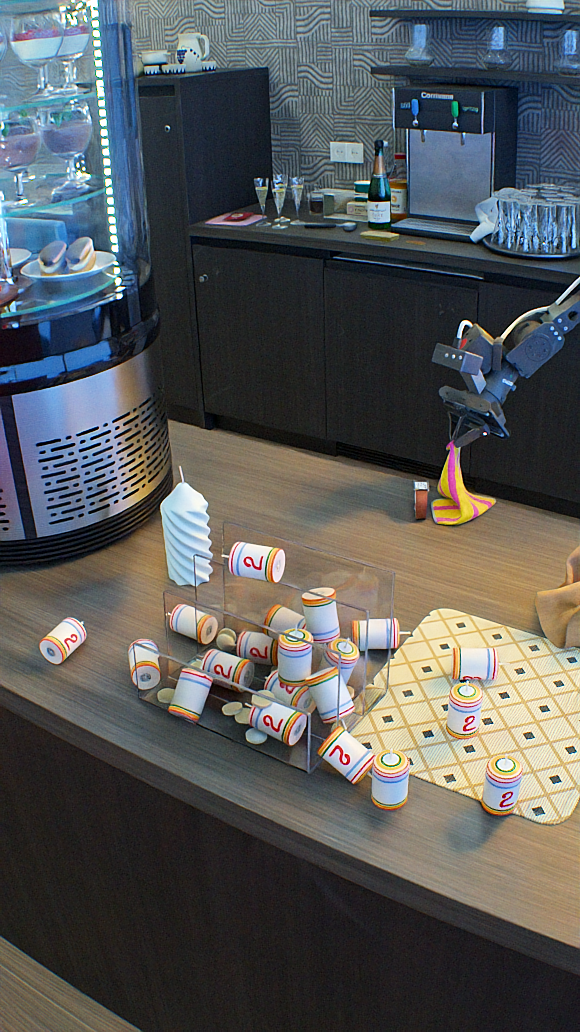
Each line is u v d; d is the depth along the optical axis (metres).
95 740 1.115
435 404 3.271
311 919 1.073
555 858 0.910
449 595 1.336
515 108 3.126
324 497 1.604
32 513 1.381
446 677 1.174
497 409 1.504
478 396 1.520
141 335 1.397
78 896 1.440
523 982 0.910
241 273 3.480
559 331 1.474
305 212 3.625
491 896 0.875
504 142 3.101
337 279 3.260
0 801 1.432
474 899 0.873
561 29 2.945
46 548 1.418
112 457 1.414
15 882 1.581
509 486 3.333
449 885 0.891
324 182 3.772
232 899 1.154
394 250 3.072
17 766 1.329
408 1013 1.061
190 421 4.047
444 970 0.976
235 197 3.709
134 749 1.083
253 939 1.178
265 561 1.079
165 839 1.175
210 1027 1.417
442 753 1.056
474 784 1.009
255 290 3.480
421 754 1.056
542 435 3.090
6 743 1.313
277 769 1.049
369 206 3.278
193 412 4.013
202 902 1.204
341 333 3.356
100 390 1.355
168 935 1.319
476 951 0.928
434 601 1.325
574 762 1.028
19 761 1.316
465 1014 0.997
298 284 3.362
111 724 1.123
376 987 1.070
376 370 3.345
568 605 1.227
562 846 0.924
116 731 1.111
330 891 1.021
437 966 0.979
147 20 3.847
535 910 0.855
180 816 1.125
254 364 3.645
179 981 1.386
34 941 1.692
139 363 1.413
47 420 1.322
